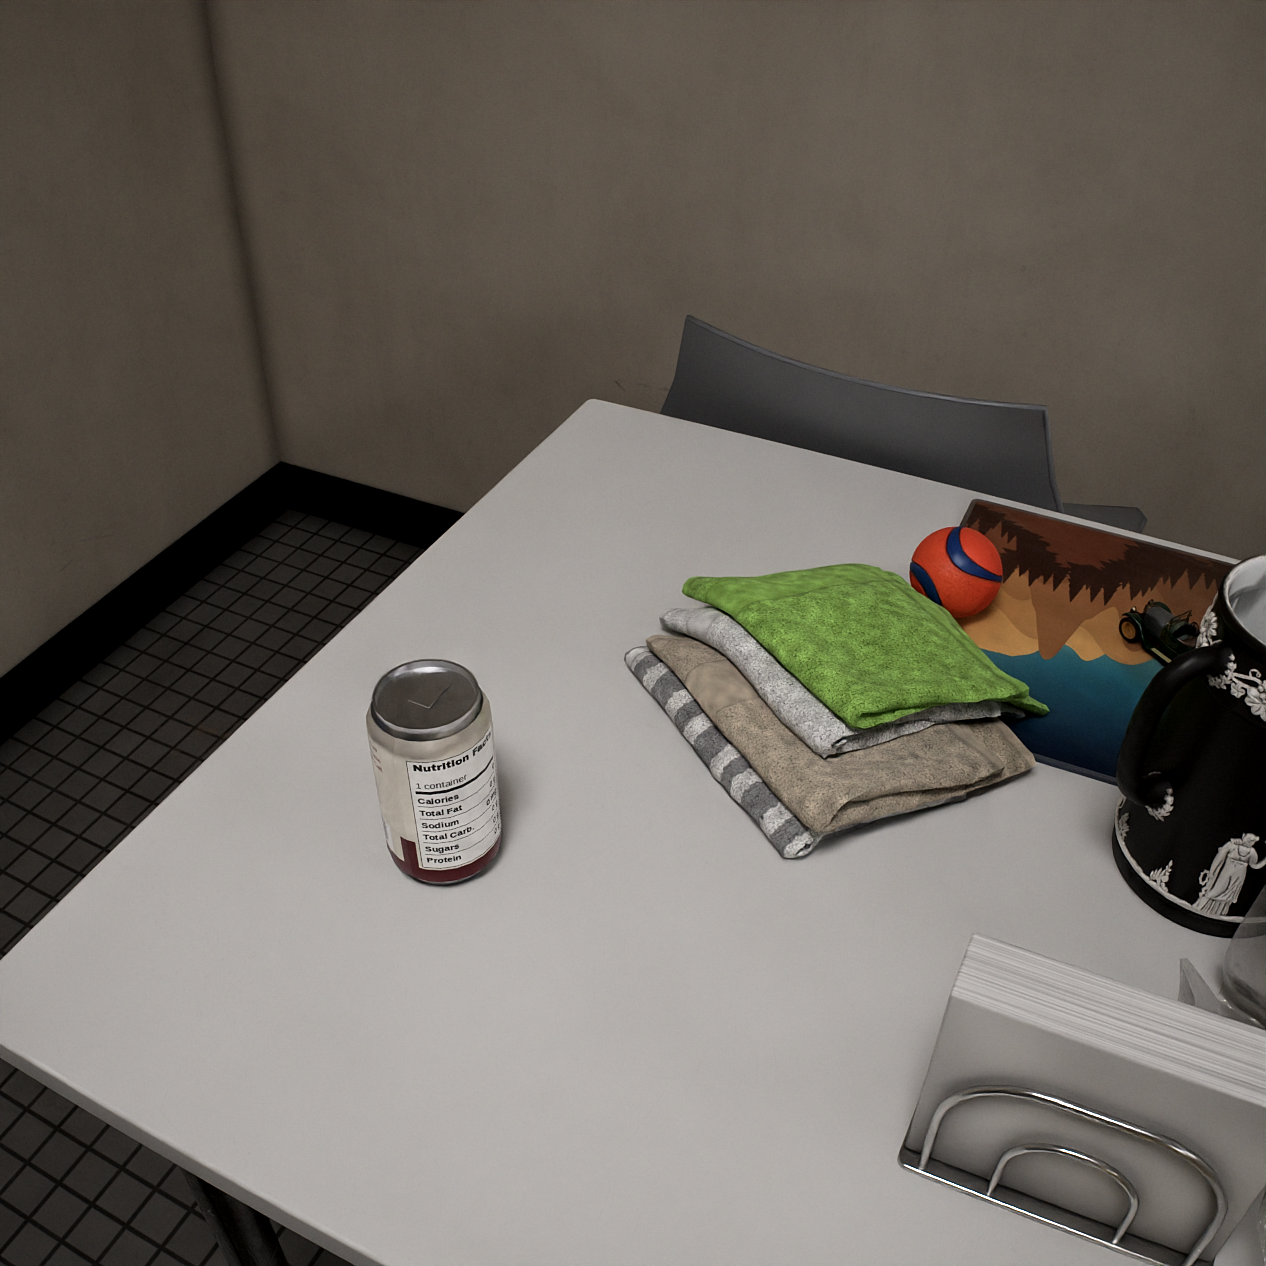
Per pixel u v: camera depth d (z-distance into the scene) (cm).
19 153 159.3
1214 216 136.1
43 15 155.4
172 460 204.2
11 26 151.6
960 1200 57.0
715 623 83.0
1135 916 69.9
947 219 150.6
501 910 70.7
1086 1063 49.7
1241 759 61.9
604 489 104.6
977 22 135.9
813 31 144.7
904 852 73.9
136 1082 61.8
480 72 167.2
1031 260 148.8
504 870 73.0
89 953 68.0
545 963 67.9
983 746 76.6
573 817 76.2
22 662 185.7
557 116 166.0
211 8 180.1
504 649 88.6
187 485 209.2
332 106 180.9
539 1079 62.3
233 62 184.0
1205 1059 48.3
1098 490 161.7
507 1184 57.9
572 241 176.2
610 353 184.2
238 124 190.4
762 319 170.0
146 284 187.5
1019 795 77.4
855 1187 57.7
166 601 211.9
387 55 171.9
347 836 75.0
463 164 176.8
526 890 71.8
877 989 66.4
